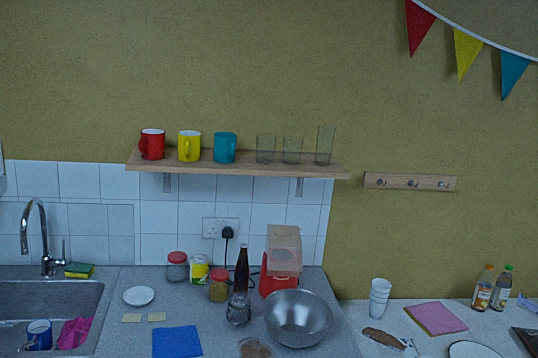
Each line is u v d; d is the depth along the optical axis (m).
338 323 1.600
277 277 1.636
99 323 1.479
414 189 1.879
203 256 1.762
